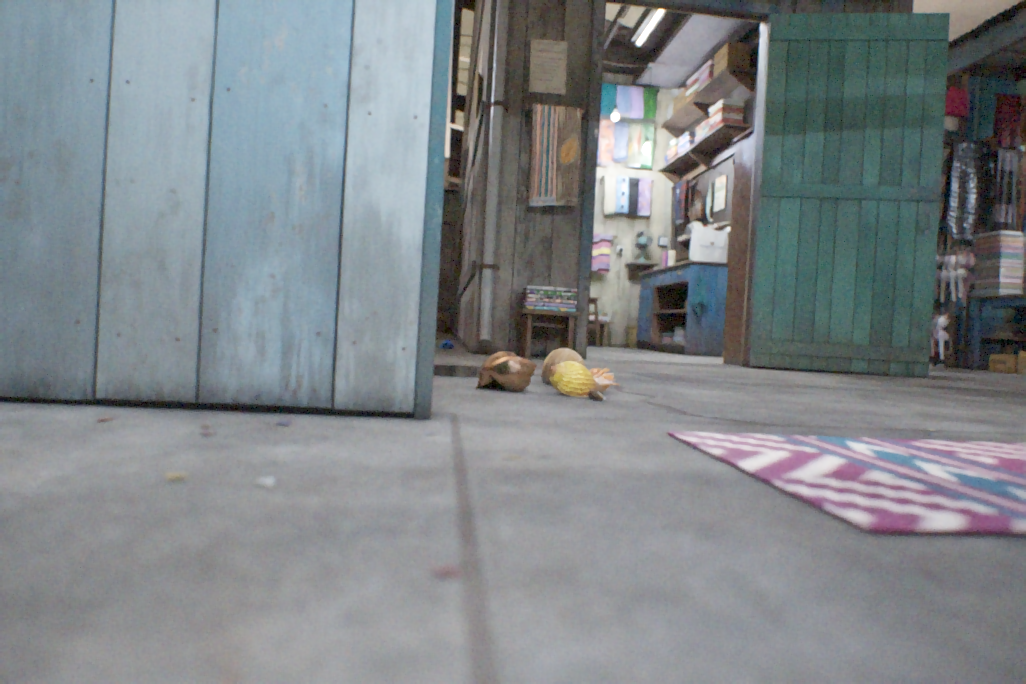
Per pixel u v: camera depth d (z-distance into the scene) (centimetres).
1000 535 55.4
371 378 103.2
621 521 53.9
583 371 157.4
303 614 33.8
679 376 261.1
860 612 37.8
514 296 367.0
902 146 367.4
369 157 102.3
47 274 97.1
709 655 31.7
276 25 100.0
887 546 50.8
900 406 177.4
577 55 367.8
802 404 167.6
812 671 30.6
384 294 103.1
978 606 39.4
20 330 96.8
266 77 100.0
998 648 33.8
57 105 96.6
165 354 99.4
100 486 55.3
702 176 708.2
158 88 98.2
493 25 361.6
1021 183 632.3
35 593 34.1
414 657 30.1
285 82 100.4
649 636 33.4
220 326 100.1
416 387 104.2
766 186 377.6
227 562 40.2
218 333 100.1
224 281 100.0
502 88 356.1
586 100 369.1
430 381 104.5
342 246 102.1
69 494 52.4
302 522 49.0
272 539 44.9
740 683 29.2
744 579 42.2
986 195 639.9
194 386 100.0
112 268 98.1
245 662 28.7
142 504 51.0
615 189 758.5
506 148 364.2
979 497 67.0
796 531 53.7
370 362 103.1
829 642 33.7
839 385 259.1
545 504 57.9
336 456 73.4
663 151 776.3
